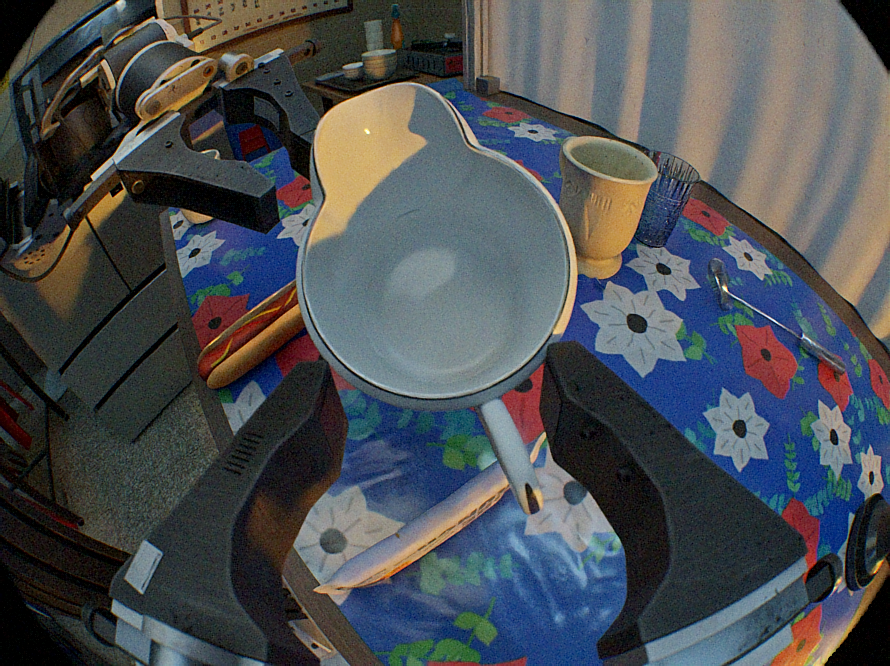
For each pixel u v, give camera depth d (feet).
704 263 1.253
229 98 0.484
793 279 1.205
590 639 0.557
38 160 0.437
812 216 1.168
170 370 3.698
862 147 0.673
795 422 0.806
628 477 0.228
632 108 1.781
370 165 0.404
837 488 0.616
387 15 5.480
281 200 1.579
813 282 1.199
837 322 1.038
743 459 0.772
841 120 0.726
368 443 0.882
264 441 0.253
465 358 0.575
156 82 0.390
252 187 0.419
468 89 2.493
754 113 1.174
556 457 0.316
